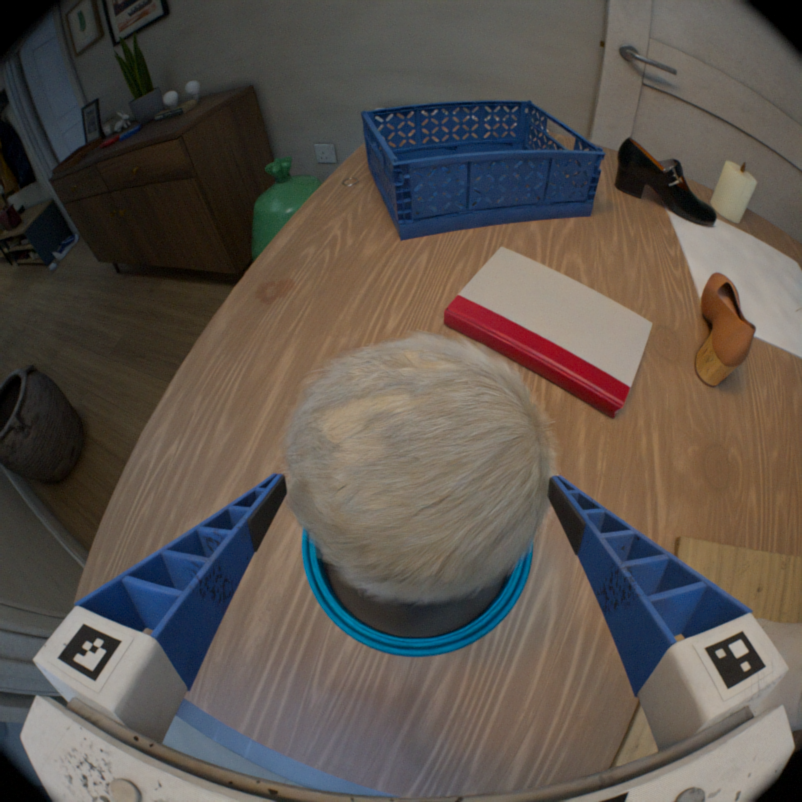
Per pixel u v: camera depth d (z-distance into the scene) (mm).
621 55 545
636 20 430
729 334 328
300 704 270
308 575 313
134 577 78
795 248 561
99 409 1326
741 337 312
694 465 349
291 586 327
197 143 941
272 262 542
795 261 527
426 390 138
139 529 356
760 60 289
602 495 347
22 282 2089
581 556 108
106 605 68
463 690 272
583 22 569
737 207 545
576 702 252
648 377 407
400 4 684
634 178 567
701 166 712
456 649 286
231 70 977
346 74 958
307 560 320
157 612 76
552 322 421
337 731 256
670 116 638
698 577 72
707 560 288
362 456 134
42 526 911
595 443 374
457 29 729
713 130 594
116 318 1591
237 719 258
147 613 77
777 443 344
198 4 668
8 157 1284
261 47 880
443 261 514
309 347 456
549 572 317
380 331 460
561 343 406
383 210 586
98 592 66
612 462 362
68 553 887
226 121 1005
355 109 1081
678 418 378
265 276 528
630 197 601
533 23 636
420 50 827
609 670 262
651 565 84
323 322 474
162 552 89
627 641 71
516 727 247
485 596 310
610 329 412
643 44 486
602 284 482
